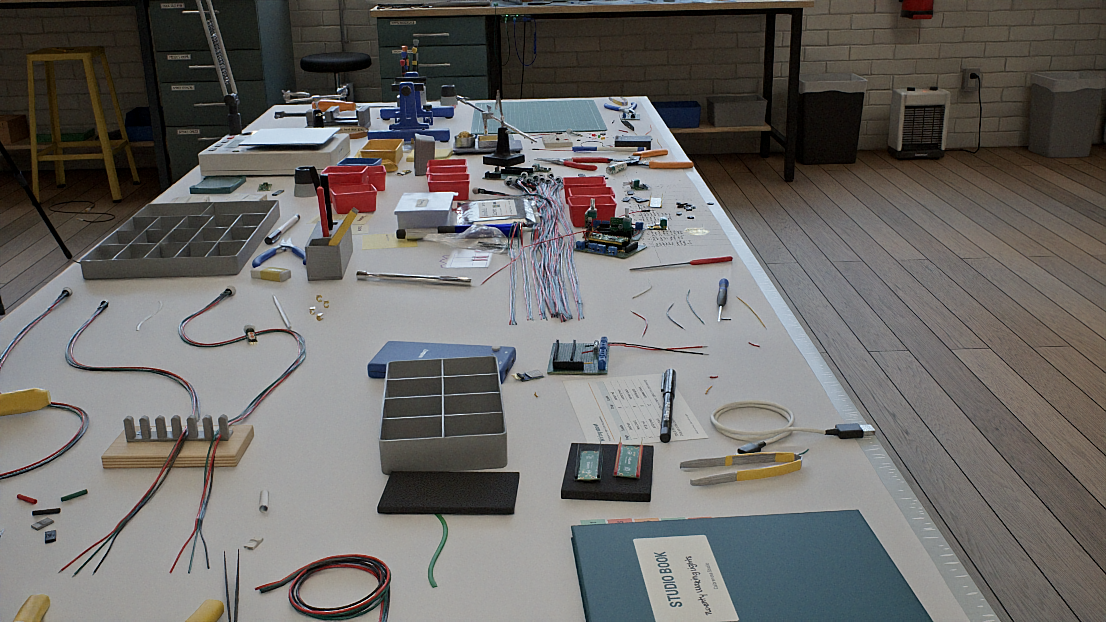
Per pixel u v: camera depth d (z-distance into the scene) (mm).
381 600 754
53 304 1346
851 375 3017
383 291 1381
